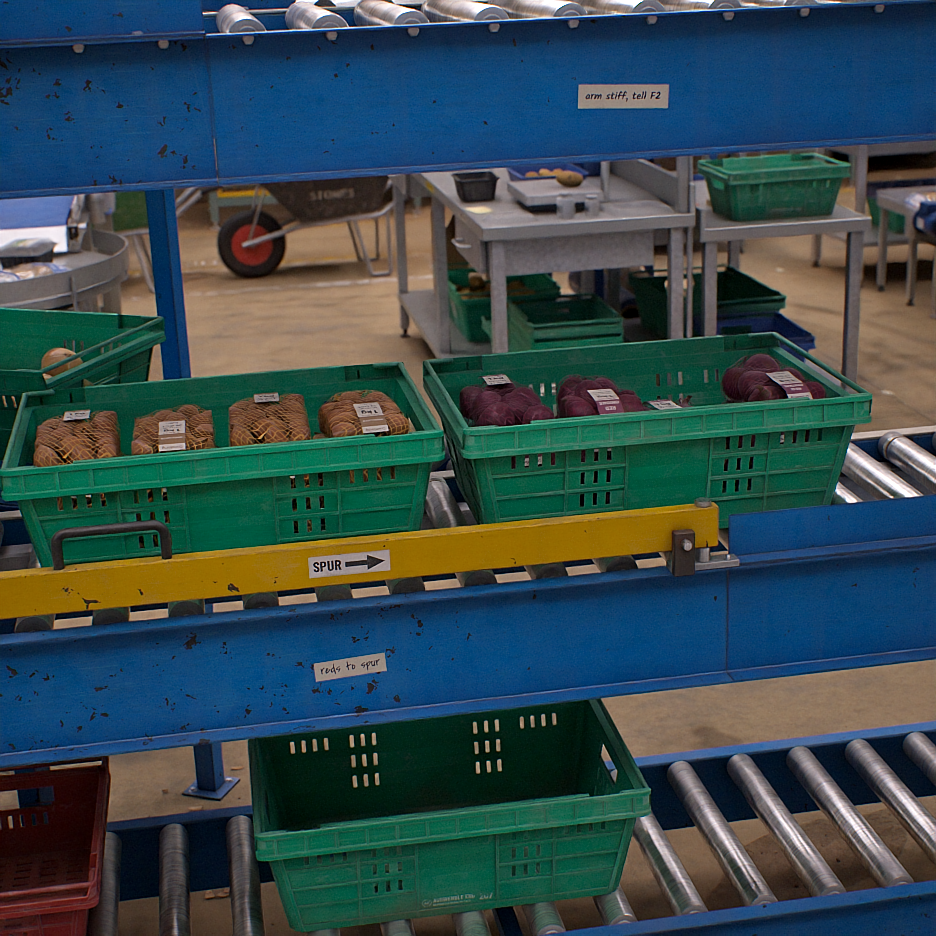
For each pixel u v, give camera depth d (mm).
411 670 2287
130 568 2138
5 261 4796
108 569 2133
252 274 8447
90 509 2199
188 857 2725
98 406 2523
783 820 2731
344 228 9823
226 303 7931
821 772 2878
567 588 2291
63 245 5129
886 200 7434
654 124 2111
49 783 2690
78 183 2006
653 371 2661
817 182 5017
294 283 8326
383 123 2050
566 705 2812
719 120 2125
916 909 2569
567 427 2261
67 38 1943
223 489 2222
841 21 2114
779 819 2737
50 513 2191
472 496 2412
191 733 2255
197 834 2822
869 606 2386
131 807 3346
